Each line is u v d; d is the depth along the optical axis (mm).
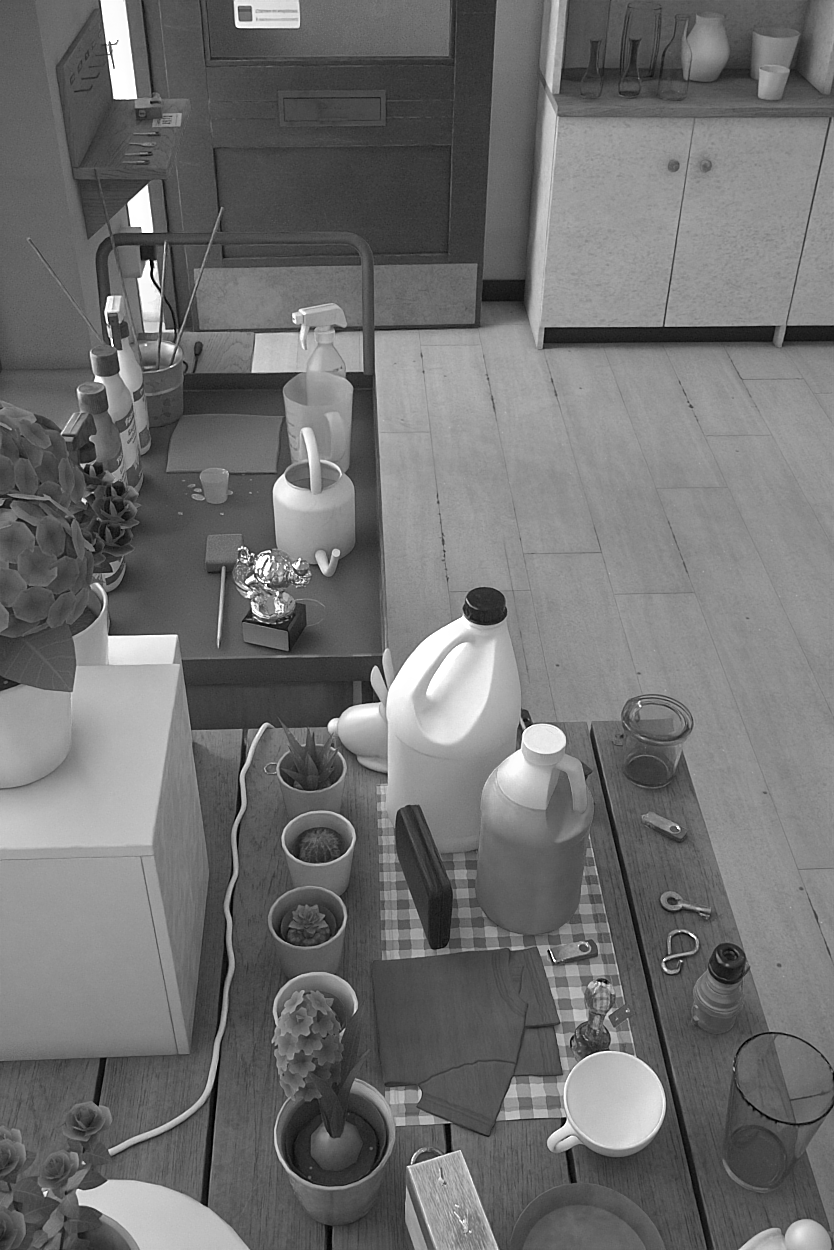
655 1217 1129
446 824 1423
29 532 902
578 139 3443
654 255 3666
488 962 1332
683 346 3891
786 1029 1969
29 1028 1208
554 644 2719
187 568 1871
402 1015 1279
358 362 3768
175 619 1773
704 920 1393
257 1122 1195
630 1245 1107
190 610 1790
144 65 3432
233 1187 1144
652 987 1326
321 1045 984
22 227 2199
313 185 3646
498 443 3400
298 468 1904
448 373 3721
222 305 3840
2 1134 824
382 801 1527
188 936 1255
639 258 3669
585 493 3206
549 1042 1263
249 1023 1280
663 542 3036
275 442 2164
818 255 3692
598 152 3468
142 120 2429
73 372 2362
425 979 1314
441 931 1332
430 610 2808
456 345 3871
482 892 1366
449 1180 1009
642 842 1483
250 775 1560
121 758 1132
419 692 1345
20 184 2152
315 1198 1075
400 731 1368
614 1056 1187
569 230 3605
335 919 1313
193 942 1291
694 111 3397
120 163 2229
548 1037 1268
